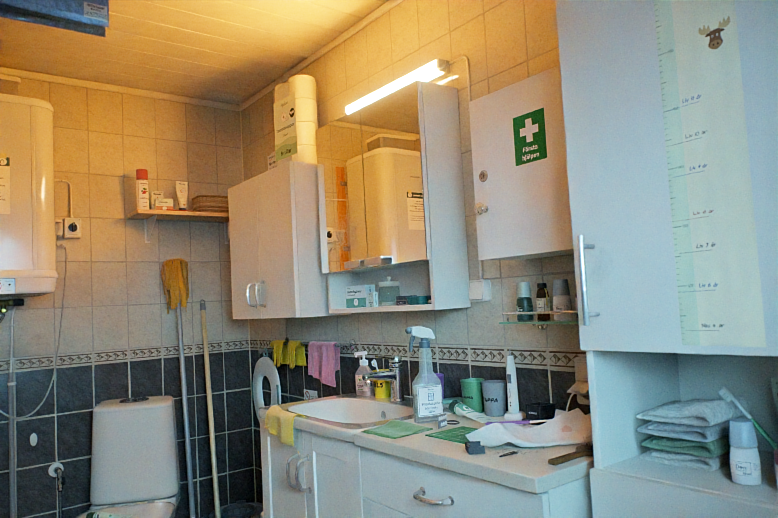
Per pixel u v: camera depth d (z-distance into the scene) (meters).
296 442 1.899
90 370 2.759
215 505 2.748
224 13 2.278
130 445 2.572
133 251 2.913
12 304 2.502
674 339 1.044
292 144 2.525
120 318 2.853
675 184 1.041
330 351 2.450
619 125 1.124
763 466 1.131
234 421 3.143
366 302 2.241
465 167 1.941
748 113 0.949
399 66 2.206
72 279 2.745
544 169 1.496
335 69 2.548
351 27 2.429
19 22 2.263
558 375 1.660
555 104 1.469
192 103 3.138
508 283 1.800
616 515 1.133
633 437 1.252
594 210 1.167
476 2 1.899
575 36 1.199
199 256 3.104
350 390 2.469
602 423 1.193
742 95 0.955
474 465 1.260
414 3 2.137
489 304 1.861
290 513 1.949
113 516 2.268
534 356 1.725
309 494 1.836
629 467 1.170
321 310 2.376
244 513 2.831
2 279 2.230
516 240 1.567
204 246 3.124
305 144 2.505
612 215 1.136
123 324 2.859
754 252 0.942
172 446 2.634
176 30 2.393
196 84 2.969
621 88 1.121
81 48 2.507
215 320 3.126
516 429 1.413
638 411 1.271
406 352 2.181
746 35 0.950
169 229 3.023
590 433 1.385
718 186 0.985
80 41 2.444
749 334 0.949
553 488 1.166
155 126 3.025
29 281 2.264
